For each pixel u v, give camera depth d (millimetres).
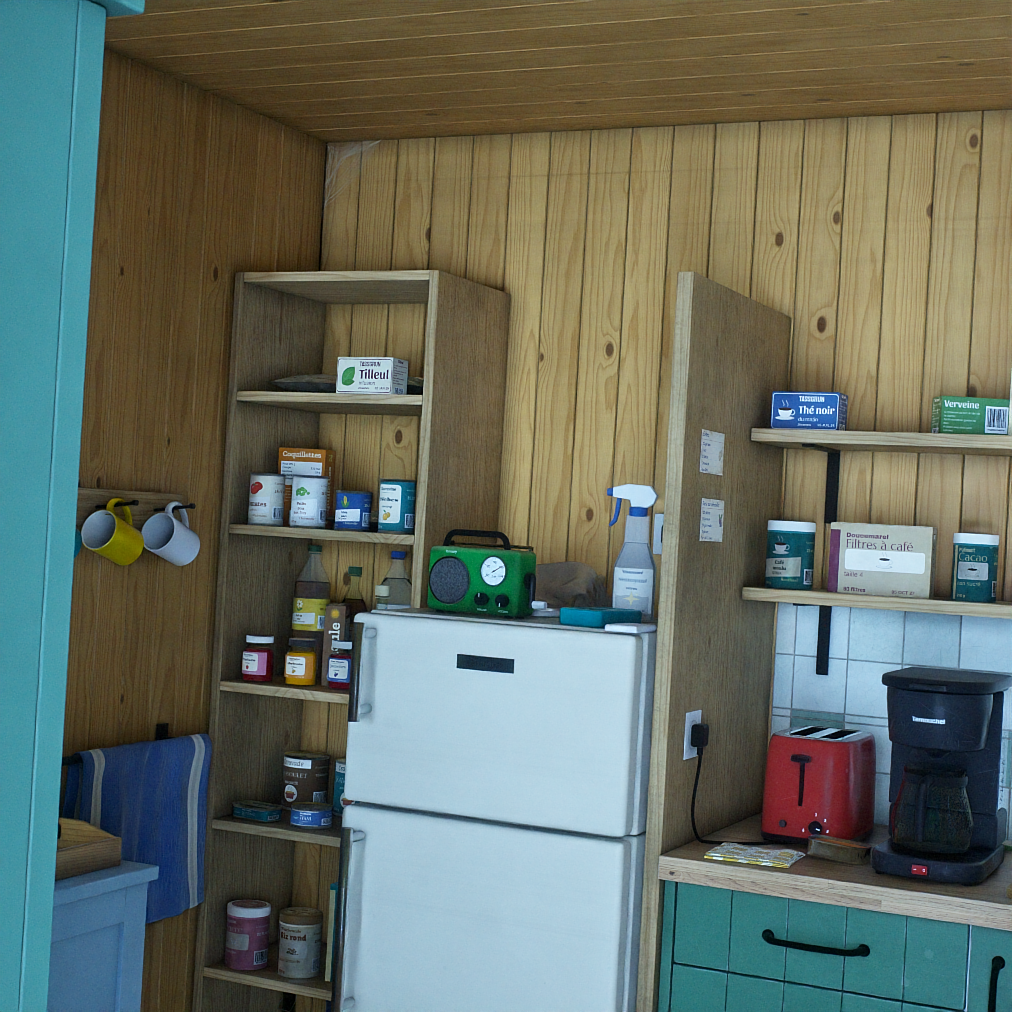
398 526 3516
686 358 2964
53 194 778
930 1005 2784
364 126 3796
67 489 796
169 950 3585
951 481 3361
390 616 3141
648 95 3386
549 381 3729
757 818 3379
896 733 2875
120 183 3322
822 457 3470
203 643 3641
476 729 3055
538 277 3748
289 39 3132
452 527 3572
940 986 2767
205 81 3476
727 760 3265
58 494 791
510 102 3505
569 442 3704
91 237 803
